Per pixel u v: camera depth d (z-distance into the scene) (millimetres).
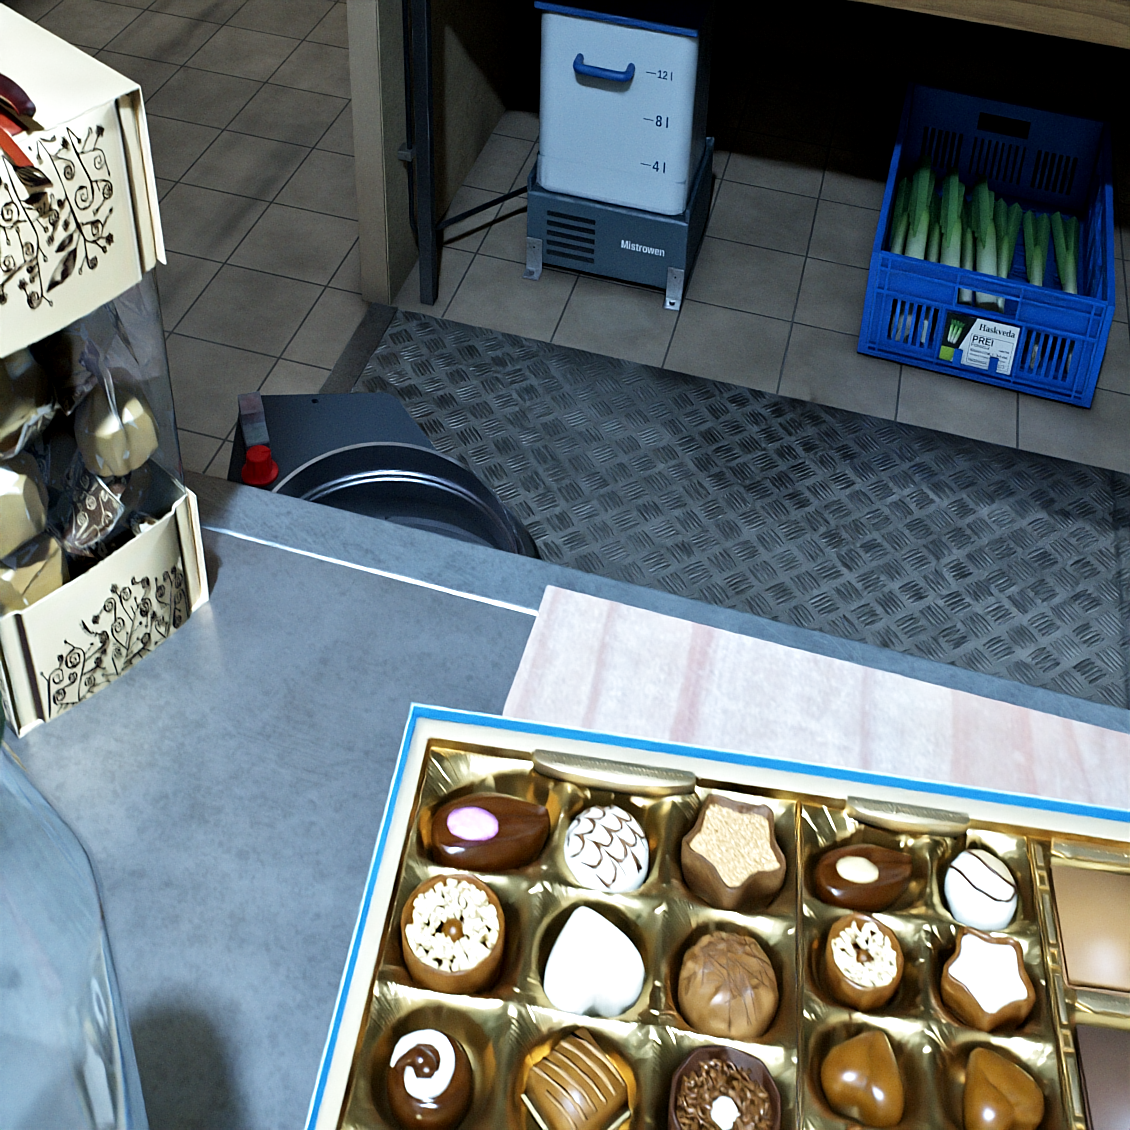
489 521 1359
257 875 471
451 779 474
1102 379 2348
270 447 1508
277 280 2425
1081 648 1901
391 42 2208
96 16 3127
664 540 2009
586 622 558
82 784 493
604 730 519
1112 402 2304
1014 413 2268
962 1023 429
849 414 2242
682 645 552
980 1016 417
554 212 2426
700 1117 390
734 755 476
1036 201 2737
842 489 2110
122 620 519
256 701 524
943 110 2707
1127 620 1944
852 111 2997
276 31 3123
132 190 465
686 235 2383
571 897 443
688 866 453
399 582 572
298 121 2833
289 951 451
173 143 2743
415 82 2200
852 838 467
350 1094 392
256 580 569
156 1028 430
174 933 454
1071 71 3020
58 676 506
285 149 2750
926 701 538
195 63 2991
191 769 500
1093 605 1962
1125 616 1950
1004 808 469
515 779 478
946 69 3088
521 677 535
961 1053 416
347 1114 387
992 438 2218
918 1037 414
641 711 527
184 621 550
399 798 459
